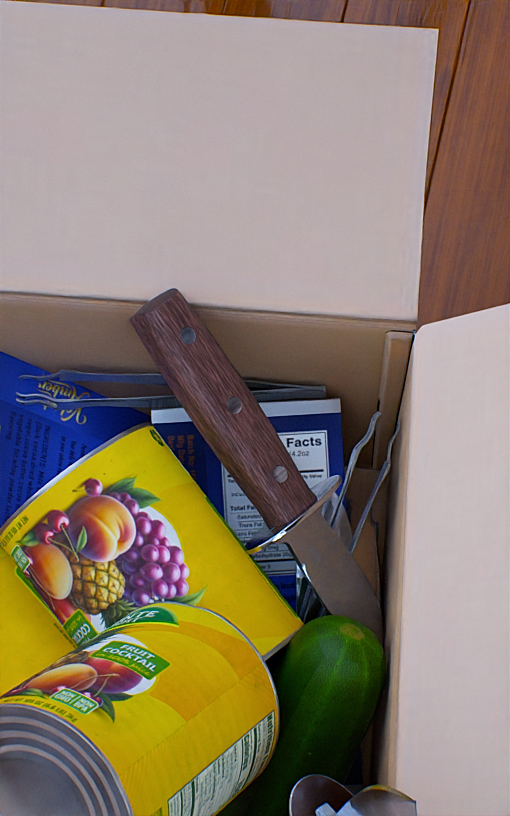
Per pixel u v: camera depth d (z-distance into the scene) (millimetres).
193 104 635
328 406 701
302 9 899
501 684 560
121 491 626
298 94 632
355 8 898
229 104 634
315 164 637
